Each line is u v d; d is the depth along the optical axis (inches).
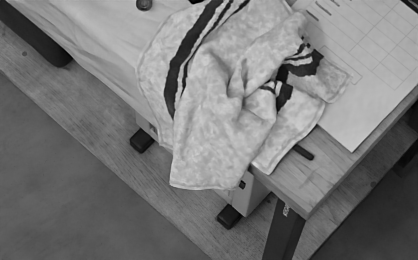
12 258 93.76
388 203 96.26
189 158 60.79
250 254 86.23
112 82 66.27
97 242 94.44
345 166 59.59
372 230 95.31
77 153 97.48
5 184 96.26
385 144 89.94
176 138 60.22
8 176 96.54
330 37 62.26
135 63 61.56
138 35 62.27
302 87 60.85
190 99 59.89
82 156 97.38
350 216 95.75
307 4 63.03
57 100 90.87
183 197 87.90
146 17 62.74
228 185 61.06
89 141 89.55
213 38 61.59
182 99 60.04
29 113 98.84
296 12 61.02
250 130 58.60
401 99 60.90
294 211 63.31
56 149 97.58
